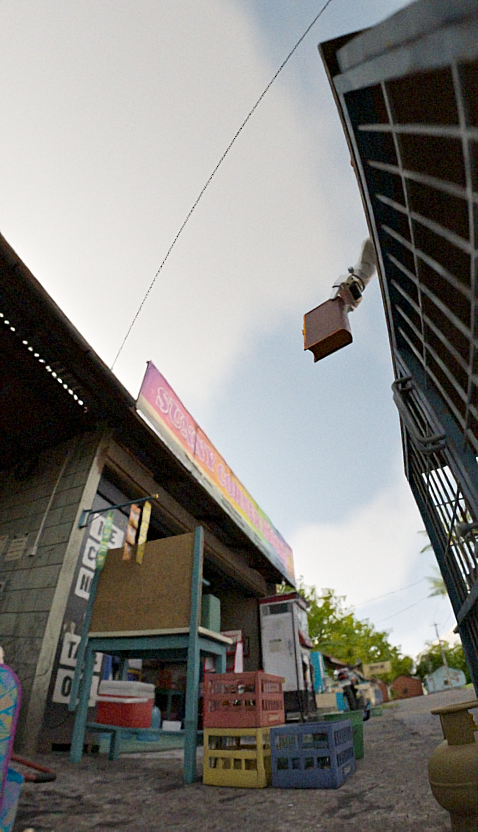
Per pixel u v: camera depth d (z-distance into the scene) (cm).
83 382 288.1
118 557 235.1
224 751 132.1
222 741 150.8
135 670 462.4
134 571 221.4
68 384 302.5
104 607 211.1
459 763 54.7
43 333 254.2
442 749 61.7
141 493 365.8
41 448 342.0
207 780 125.0
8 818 43.0
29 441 350.3
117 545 300.7
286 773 119.0
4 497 327.1
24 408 317.9
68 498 275.5
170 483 411.9
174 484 409.8
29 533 267.8
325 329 91.5
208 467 407.9
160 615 192.2
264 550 515.8
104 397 304.0
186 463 359.4
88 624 205.2
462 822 48.4
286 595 545.0
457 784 51.9
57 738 173.3
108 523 243.2
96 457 299.4
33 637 194.3
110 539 294.6
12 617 212.7
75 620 227.8
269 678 162.7
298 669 462.0
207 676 159.8
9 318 247.7
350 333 86.7
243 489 508.5
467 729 60.0
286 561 613.4
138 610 200.1
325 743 148.9
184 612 187.8
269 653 494.3
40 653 183.7
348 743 136.9
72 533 245.9
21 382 295.5
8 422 328.4
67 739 179.2
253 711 140.8
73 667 209.5
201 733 150.7
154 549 227.1
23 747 145.5
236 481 490.8
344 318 90.0
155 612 194.8
